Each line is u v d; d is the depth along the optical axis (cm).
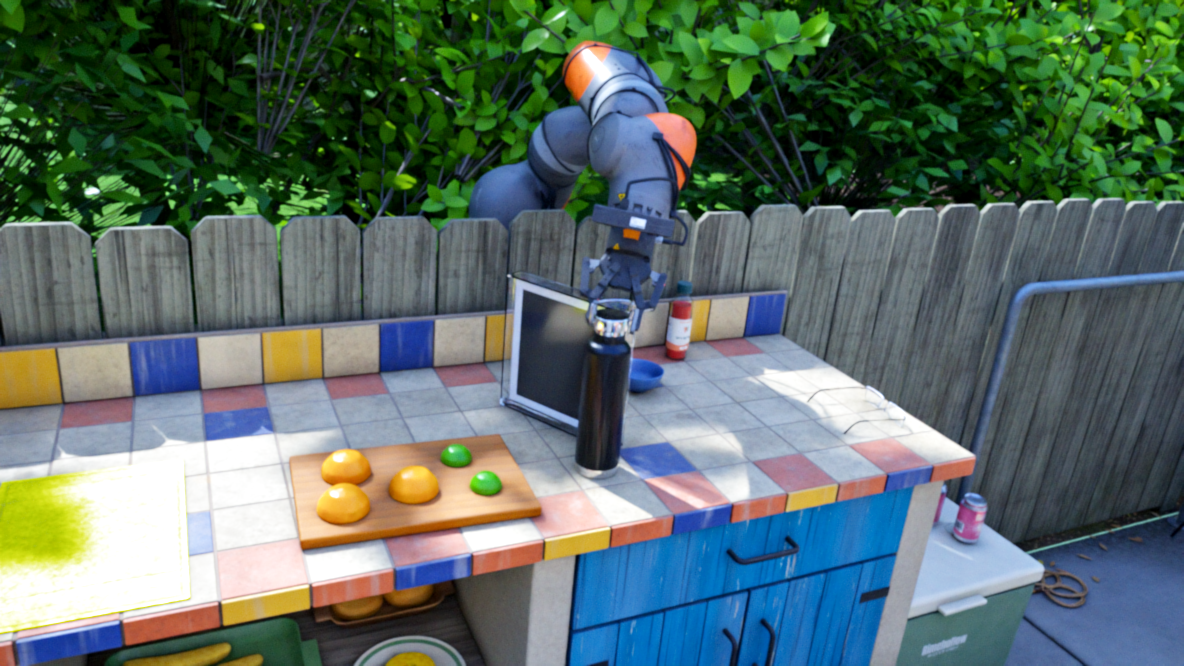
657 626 145.5
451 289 174.3
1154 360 288.4
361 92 406.3
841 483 147.0
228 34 477.7
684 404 169.9
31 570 108.5
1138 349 282.4
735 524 144.6
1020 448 274.7
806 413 170.8
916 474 154.2
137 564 111.3
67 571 108.9
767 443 157.7
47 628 99.9
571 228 180.6
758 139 473.4
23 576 107.4
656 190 137.7
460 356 176.7
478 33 429.9
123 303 149.9
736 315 202.9
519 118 389.7
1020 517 288.5
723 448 154.4
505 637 145.8
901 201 446.7
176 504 124.0
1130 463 305.2
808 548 154.6
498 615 148.5
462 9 421.2
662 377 180.7
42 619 100.9
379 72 406.4
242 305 158.2
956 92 448.0
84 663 146.7
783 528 149.9
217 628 159.9
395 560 117.1
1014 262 241.9
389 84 395.6
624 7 346.3
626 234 136.0
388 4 372.5
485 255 174.7
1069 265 252.5
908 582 171.8
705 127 427.0
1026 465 279.3
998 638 227.4
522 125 389.4
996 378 242.1
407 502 126.3
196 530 119.3
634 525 130.4
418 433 149.7
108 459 133.7
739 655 157.4
